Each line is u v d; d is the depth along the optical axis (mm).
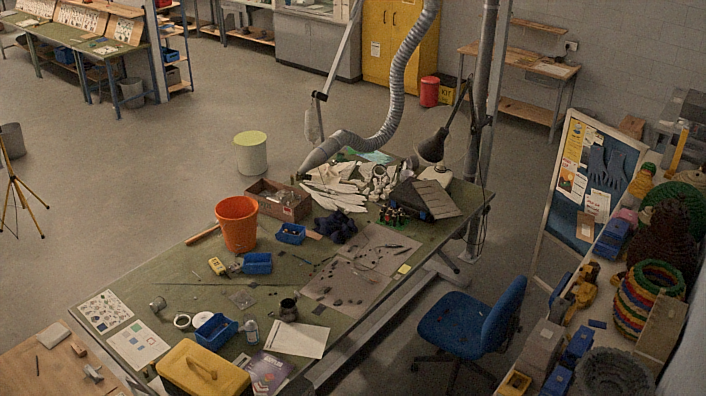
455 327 3193
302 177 3972
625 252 2048
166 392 2363
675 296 1557
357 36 7378
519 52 6357
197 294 2929
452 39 7084
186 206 5066
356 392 3331
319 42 7652
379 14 7050
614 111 6093
